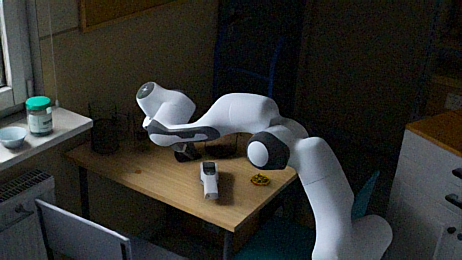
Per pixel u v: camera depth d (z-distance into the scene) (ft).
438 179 8.420
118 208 9.147
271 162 5.012
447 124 8.783
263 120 5.224
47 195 7.148
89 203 8.523
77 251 6.339
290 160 5.070
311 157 4.950
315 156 4.945
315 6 12.927
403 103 12.634
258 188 7.213
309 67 13.557
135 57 8.421
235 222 6.566
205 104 10.393
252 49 11.233
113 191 8.914
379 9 12.176
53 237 6.455
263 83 12.041
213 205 6.838
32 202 6.972
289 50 12.610
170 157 7.768
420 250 8.991
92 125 7.092
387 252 9.620
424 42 11.919
